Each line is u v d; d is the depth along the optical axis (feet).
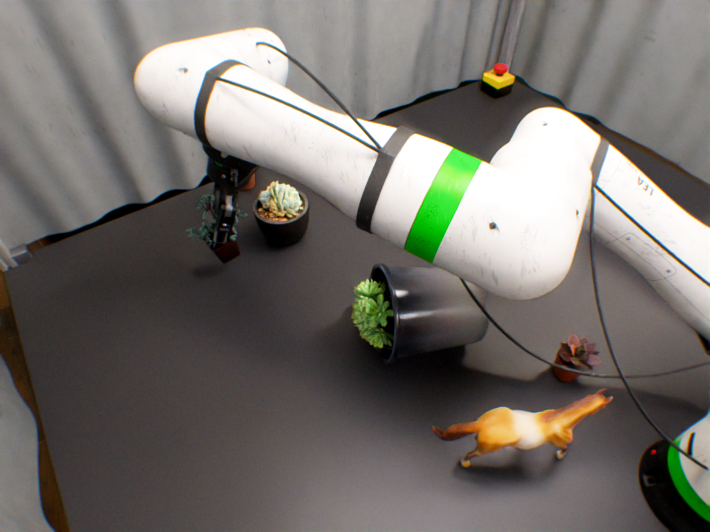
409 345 2.364
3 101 2.577
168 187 3.583
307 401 2.487
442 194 1.472
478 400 2.503
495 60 4.872
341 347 2.708
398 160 1.509
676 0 3.372
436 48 4.320
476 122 4.292
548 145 1.662
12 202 2.986
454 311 2.382
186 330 2.769
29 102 2.658
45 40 2.555
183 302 2.903
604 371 2.627
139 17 2.677
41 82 2.656
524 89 4.708
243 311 2.865
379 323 2.554
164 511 2.125
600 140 1.853
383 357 2.566
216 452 2.304
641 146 8.294
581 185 1.618
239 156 1.764
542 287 1.494
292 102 1.653
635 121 4.049
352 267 3.112
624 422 2.432
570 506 2.162
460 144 4.058
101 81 2.807
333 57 3.655
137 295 2.934
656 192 1.883
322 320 2.829
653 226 1.869
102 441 2.330
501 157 1.725
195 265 3.104
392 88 4.269
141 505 2.140
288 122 1.620
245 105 1.628
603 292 3.001
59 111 2.811
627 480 2.241
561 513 2.142
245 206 3.494
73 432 2.357
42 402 2.459
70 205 3.184
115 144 3.101
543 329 2.808
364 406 2.473
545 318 2.861
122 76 2.892
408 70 4.216
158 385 2.534
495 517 2.128
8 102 2.591
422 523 2.109
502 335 2.776
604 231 1.941
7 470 1.981
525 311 2.894
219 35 1.909
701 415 2.461
